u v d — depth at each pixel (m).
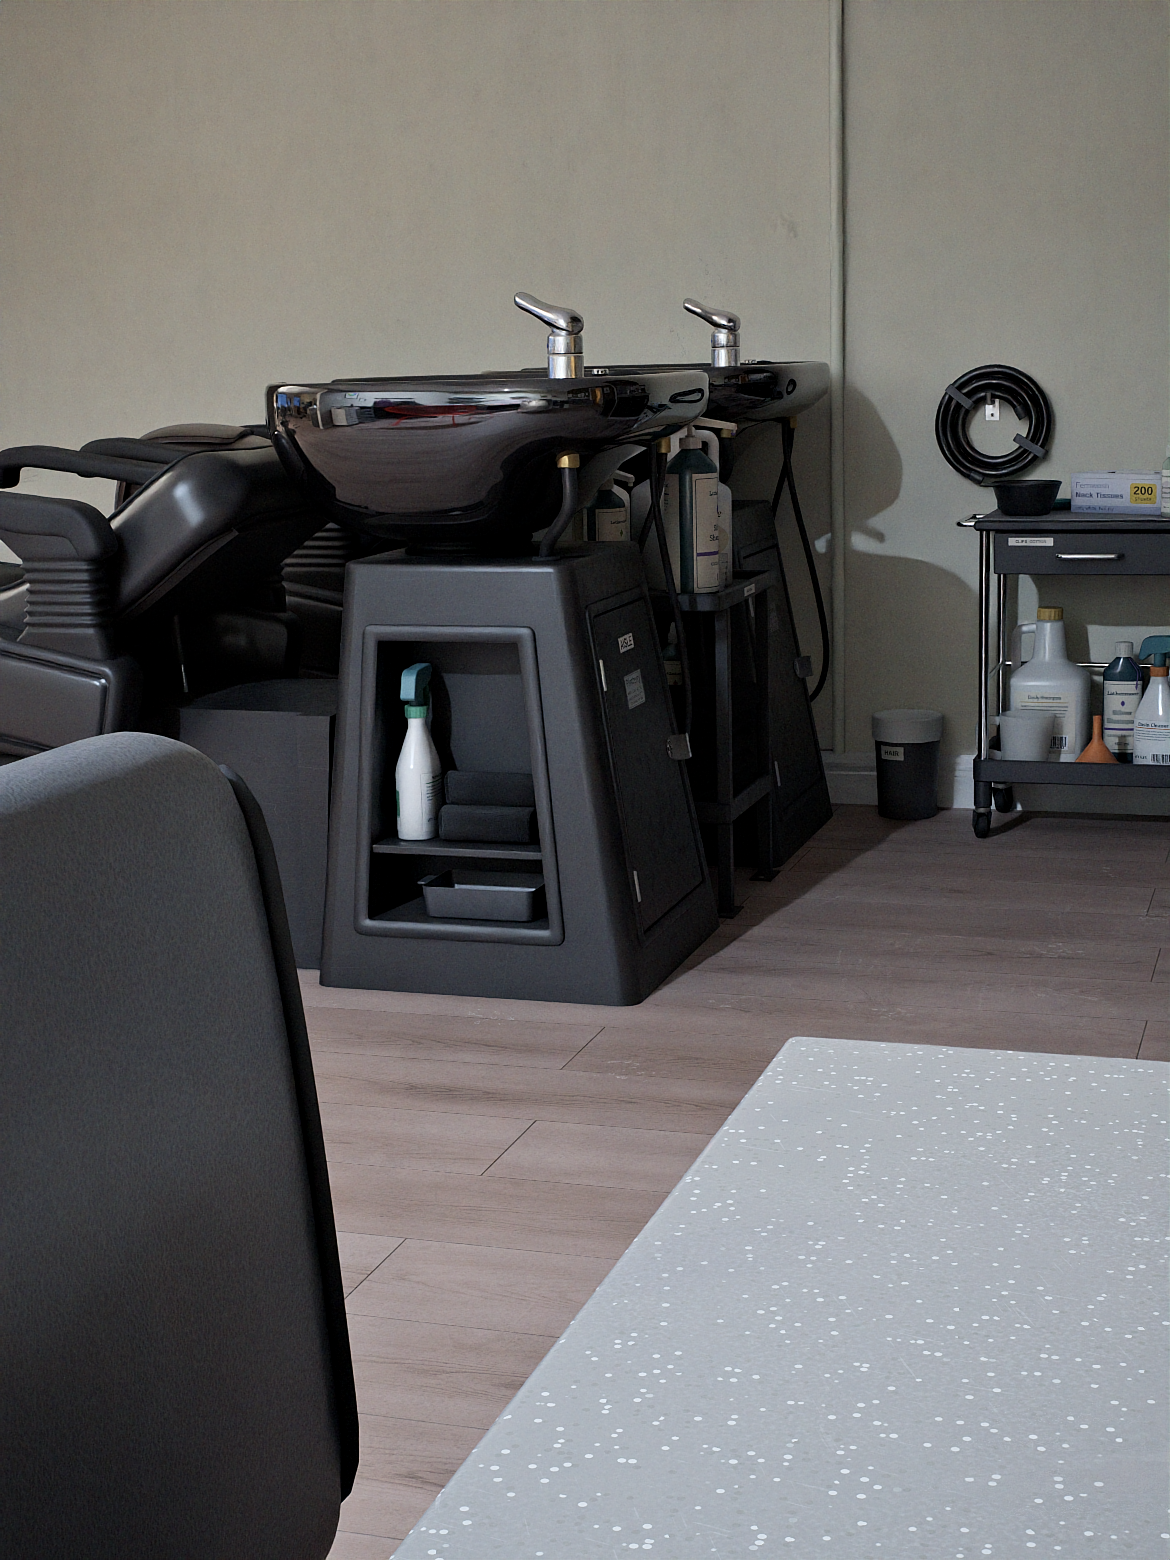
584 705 3.294
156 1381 0.440
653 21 4.541
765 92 4.500
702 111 4.544
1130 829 4.391
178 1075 0.457
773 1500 0.355
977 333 4.461
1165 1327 0.413
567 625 3.288
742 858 4.158
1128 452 4.416
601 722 3.322
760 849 4.069
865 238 4.493
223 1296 0.468
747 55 4.498
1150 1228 0.459
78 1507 0.412
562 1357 0.407
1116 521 4.141
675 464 3.675
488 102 4.673
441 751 3.512
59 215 5.012
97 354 5.045
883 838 4.367
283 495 3.533
